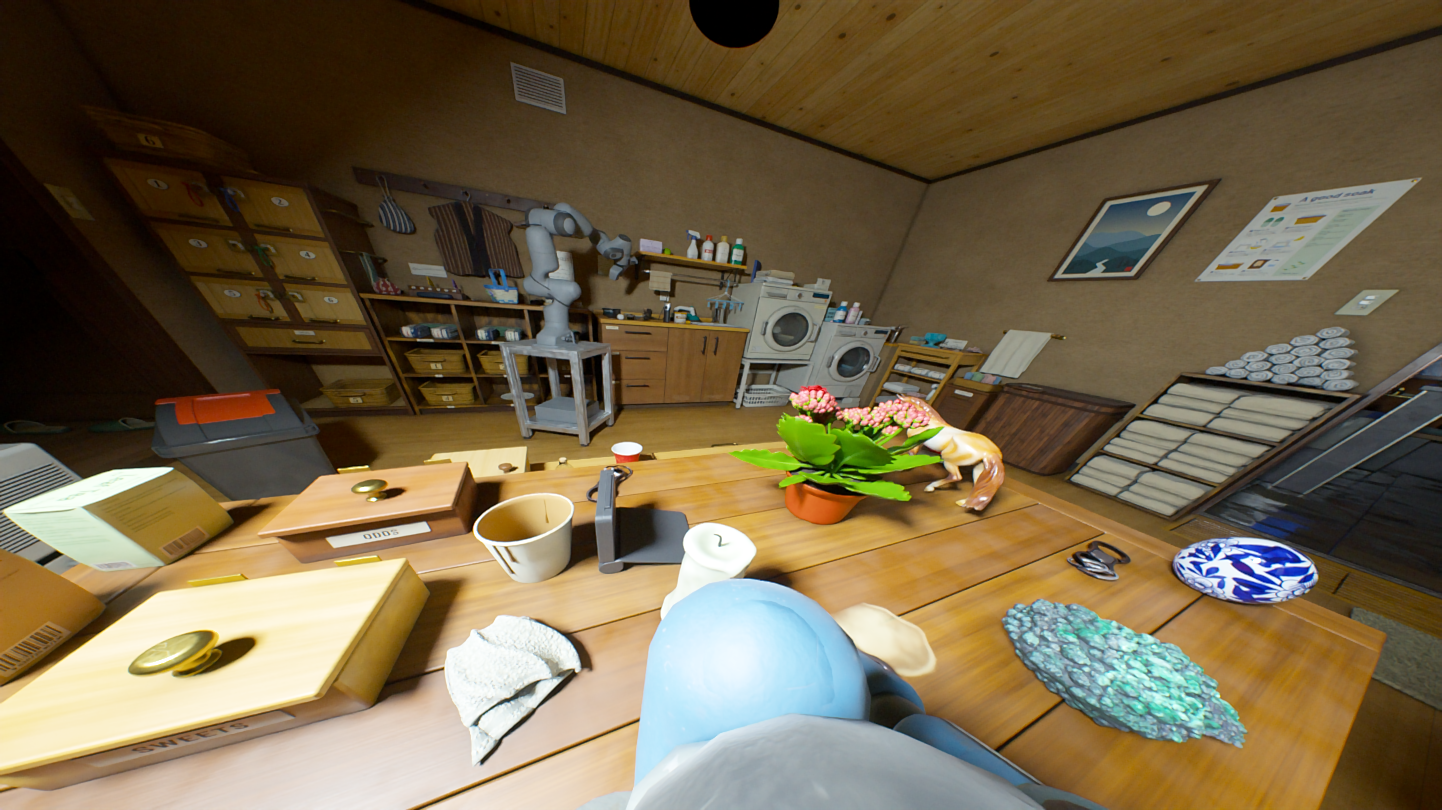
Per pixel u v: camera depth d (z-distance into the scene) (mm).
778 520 373
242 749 160
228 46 1308
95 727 129
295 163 1531
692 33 1433
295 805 144
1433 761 709
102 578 236
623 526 313
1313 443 2053
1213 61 1333
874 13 1261
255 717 153
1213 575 301
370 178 1626
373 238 1764
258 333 1558
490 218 1826
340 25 1364
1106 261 1852
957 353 2324
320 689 148
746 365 2506
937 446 444
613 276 1833
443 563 275
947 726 70
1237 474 1418
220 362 1563
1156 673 187
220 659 155
